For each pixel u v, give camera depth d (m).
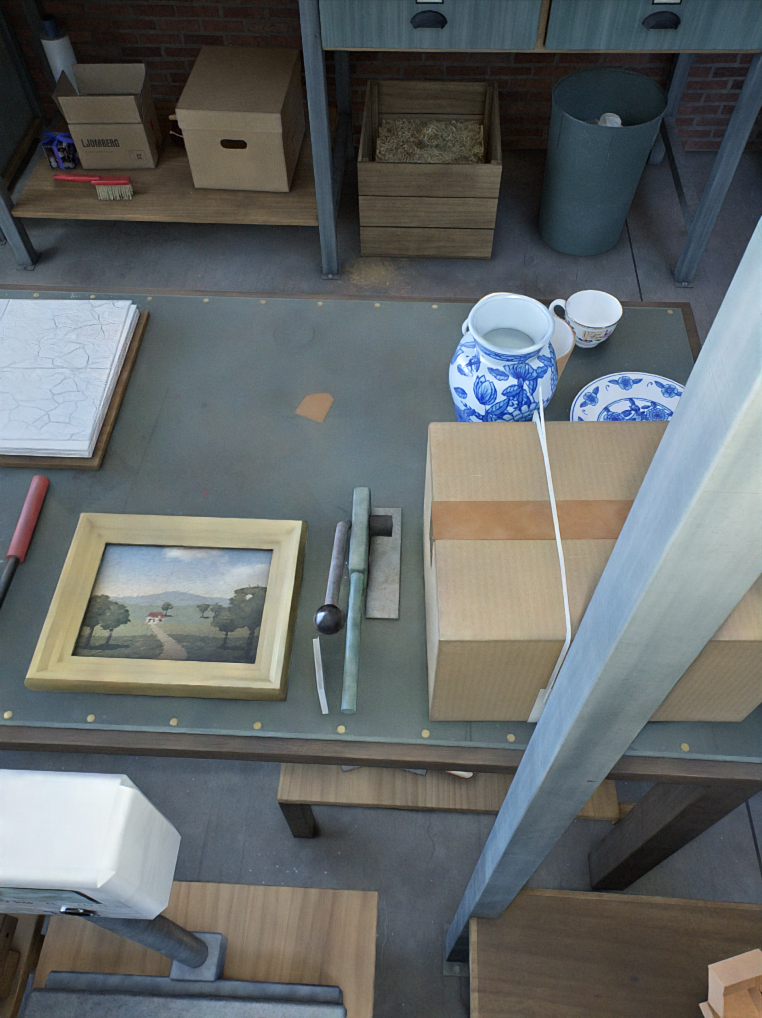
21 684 0.940
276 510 1.082
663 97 2.359
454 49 2.019
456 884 1.539
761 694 0.833
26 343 1.229
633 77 2.434
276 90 2.397
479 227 2.542
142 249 2.696
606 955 0.980
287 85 2.413
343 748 0.893
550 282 2.572
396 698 0.924
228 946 1.083
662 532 0.282
